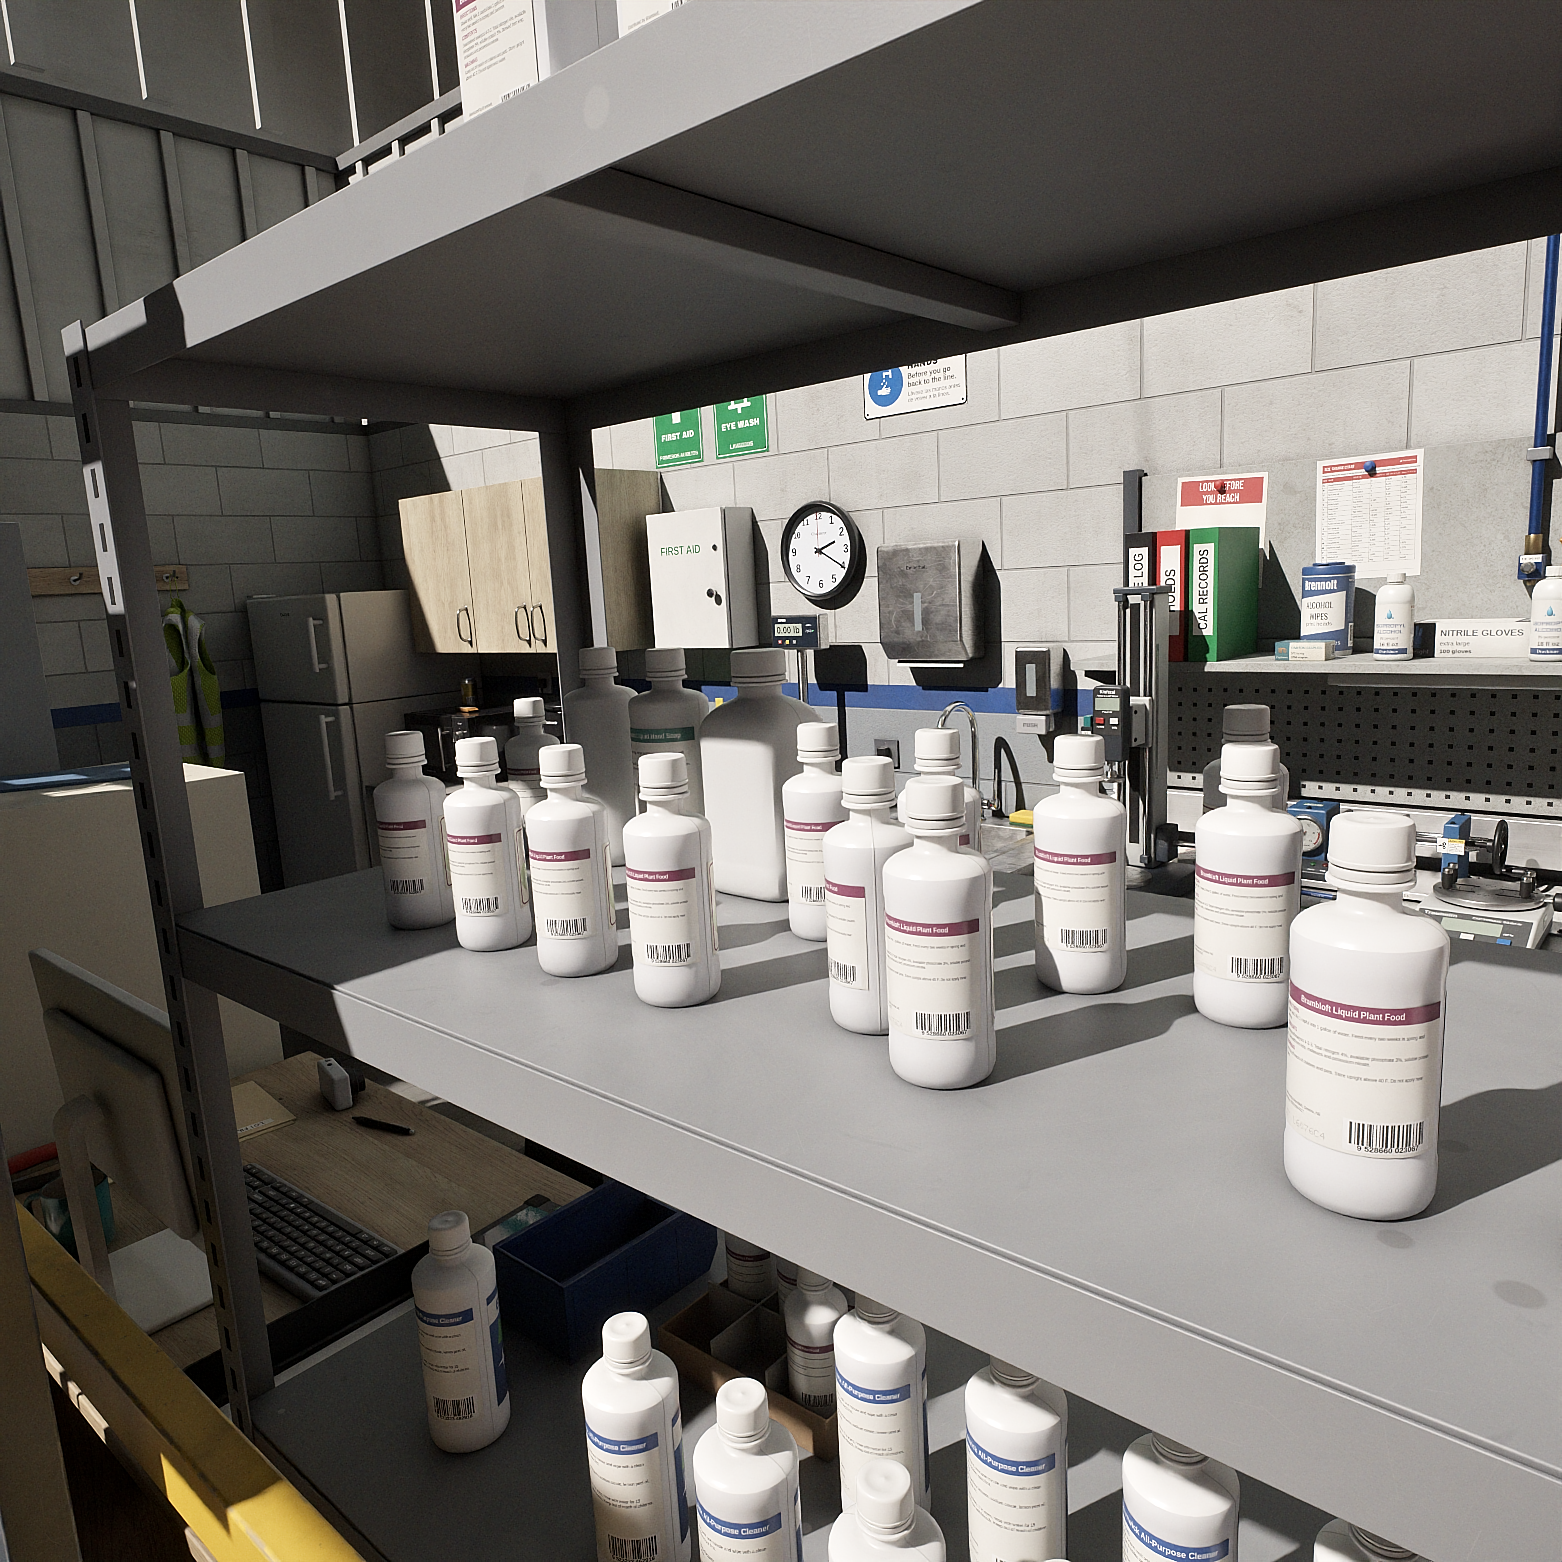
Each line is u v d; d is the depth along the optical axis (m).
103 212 4.359
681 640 3.868
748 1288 0.991
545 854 0.674
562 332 0.833
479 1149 1.838
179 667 4.628
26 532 4.247
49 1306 0.901
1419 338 2.429
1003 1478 0.695
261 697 4.890
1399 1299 0.352
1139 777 2.520
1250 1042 0.544
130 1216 1.690
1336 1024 0.386
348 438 5.167
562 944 0.682
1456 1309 0.346
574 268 0.671
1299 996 0.399
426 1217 1.644
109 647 4.489
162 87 4.441
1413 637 2.305
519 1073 0.570
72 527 4.360
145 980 2.070
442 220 0.495
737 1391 0.677
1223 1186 0.421
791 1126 0.485
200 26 4.564
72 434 4.335
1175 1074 0.515
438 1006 0.652
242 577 4.858
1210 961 0.564
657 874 0.613
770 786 0.806
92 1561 1.654
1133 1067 0.524
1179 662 2.558
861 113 0.470
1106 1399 0.369
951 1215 0.412
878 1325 0.764
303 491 5.029
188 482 4.664
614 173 0.514
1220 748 2.829
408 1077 0.648
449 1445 0.882
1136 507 2.852
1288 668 2.405
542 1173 1.751
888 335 0.865
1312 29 0.416
